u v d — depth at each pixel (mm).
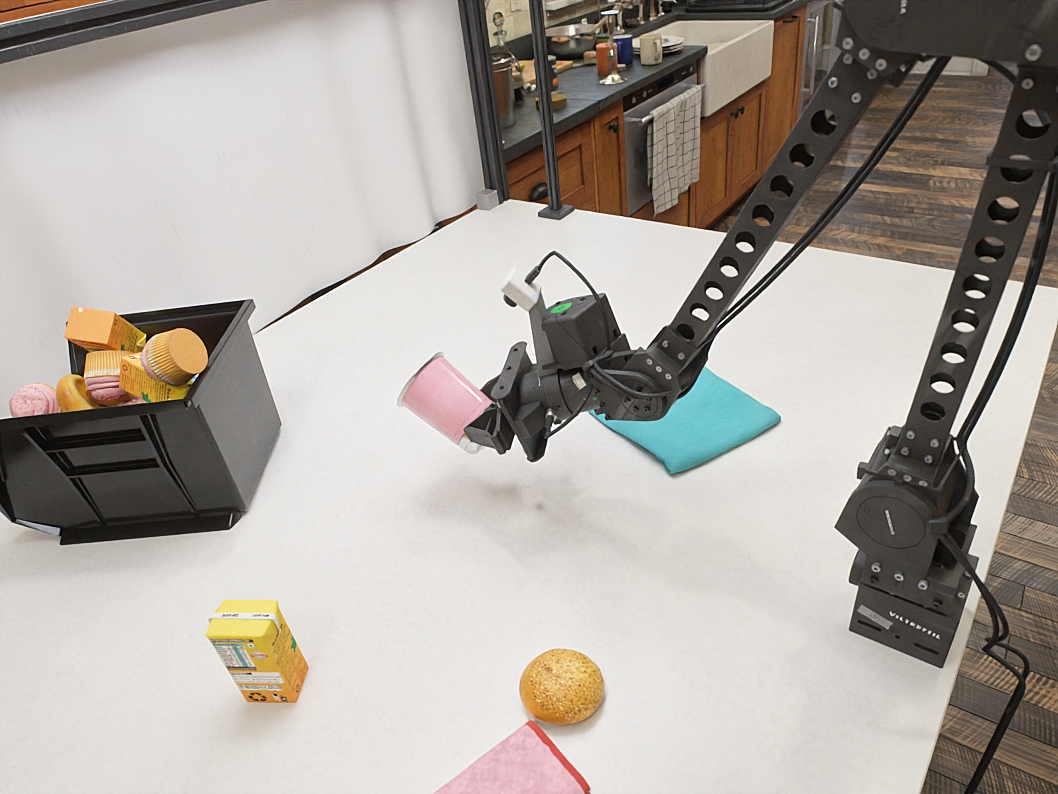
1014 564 1805
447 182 1647
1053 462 2078
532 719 653
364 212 1478
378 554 841
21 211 986
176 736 675
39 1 1300
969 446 878
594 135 2424
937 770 1424
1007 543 1861
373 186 1490
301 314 1366
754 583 749
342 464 984
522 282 728
